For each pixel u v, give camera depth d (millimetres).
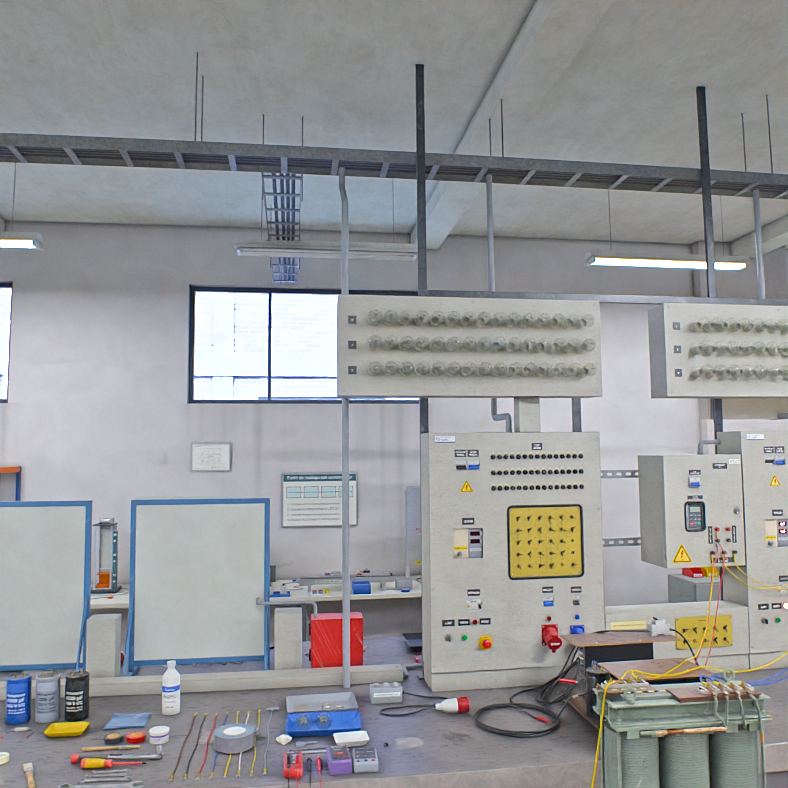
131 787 2169
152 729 2556
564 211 5713
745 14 3106
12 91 3713
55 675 2771
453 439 3169
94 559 5308
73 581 3290
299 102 3892
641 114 4056
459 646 3095
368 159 3471
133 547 3340
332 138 4347
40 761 2368
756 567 3330
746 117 4090
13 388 5671
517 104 3648
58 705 2755
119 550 5684
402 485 6062
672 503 3296
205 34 3239
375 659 3562
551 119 4117
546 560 3189
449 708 2785
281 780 2235
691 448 6477
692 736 2082
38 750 2458
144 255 5912
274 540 5868
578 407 3481
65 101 3834
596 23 2948
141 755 2385
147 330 5864
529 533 3188
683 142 4429
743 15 3114
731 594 3438
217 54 3406
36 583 3266
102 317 5820
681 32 3247
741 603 3360
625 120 4131
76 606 3283
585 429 6343
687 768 2074
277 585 5596
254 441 5913
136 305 5868
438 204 5128
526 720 2724
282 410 5969
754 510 3354
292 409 5981
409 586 5386
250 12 3080
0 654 3217
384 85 3720
